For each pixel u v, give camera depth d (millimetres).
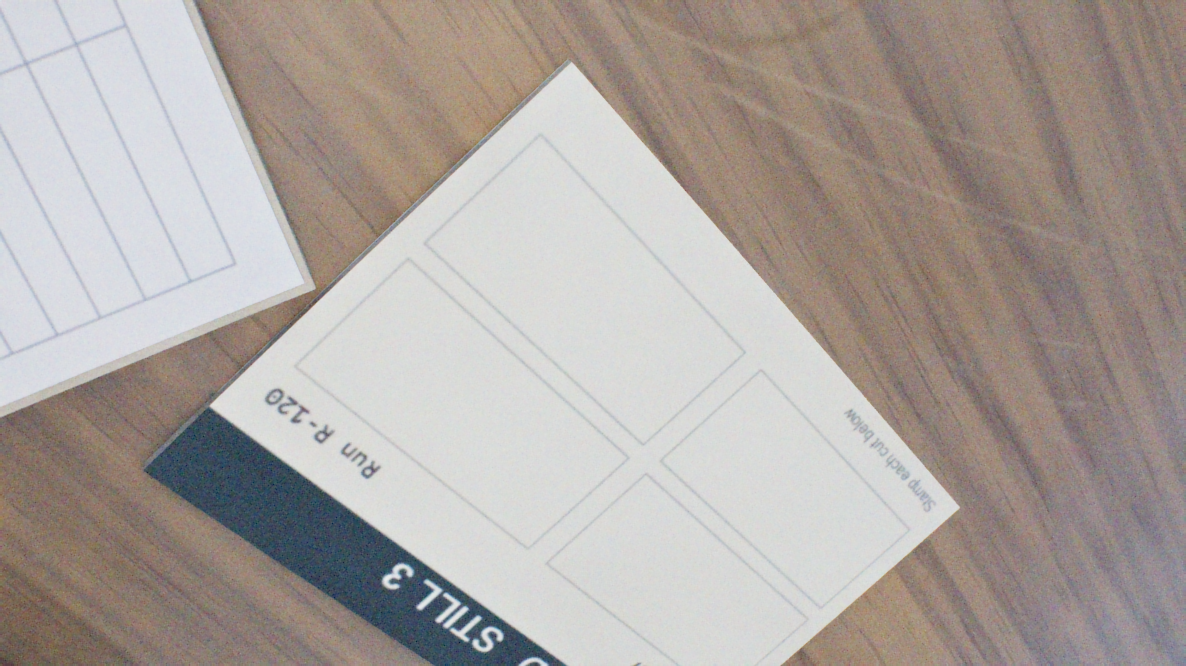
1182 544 343
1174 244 290
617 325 248
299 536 246
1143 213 283
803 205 252
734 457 272
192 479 233
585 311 244
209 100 197
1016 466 306
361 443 241
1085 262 283
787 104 240
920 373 282
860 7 236
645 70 228
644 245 241
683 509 274
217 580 247
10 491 224
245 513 240
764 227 251
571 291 241
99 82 190
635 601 282
